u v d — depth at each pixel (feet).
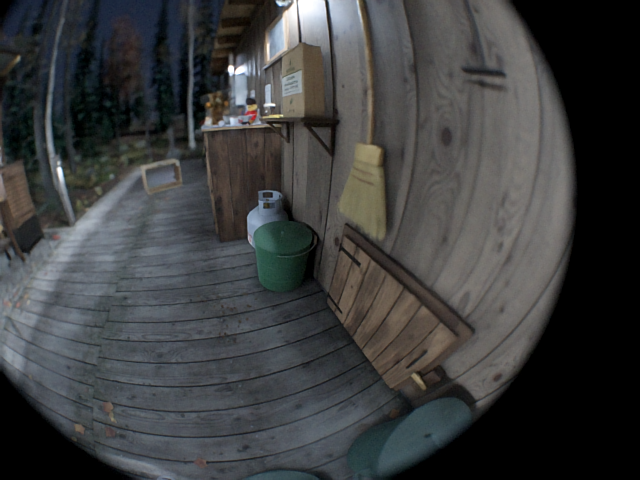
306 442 0.876
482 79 0.623
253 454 0.731
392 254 1.990
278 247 3.392
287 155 4.806
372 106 1.802
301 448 0.787
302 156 4.066
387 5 1.159
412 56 1.213
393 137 1.818
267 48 4.833
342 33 2.047
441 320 1.079
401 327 1.541
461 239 1.089
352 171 2.321
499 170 0.687
